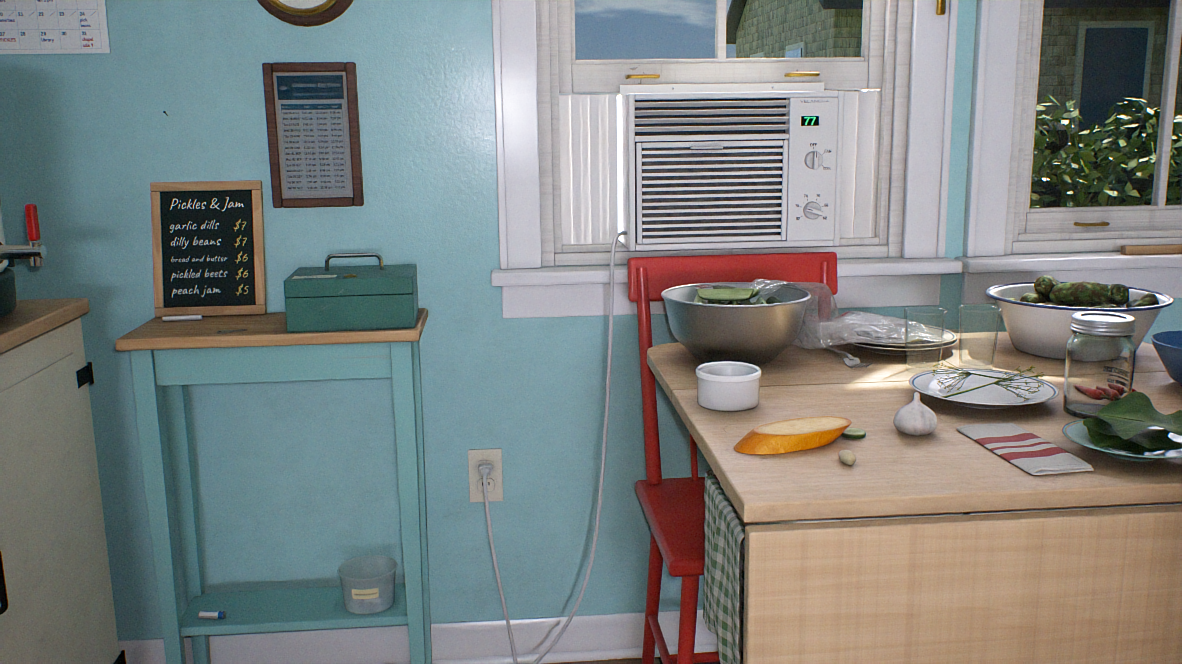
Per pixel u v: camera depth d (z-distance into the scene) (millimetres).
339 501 2125
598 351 2109
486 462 2127
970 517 1076
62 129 1935
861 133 2112
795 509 1070
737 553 1211
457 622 2196
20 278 1982
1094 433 1198
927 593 1075
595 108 2055
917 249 2106
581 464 2154
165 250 1962
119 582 2118
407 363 1848
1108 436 1194
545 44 1982
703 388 1407
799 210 1980
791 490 1099
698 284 1787
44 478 1550
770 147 1976
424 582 2094
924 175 2077
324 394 2078
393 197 2012
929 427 1266
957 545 1067
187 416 1997
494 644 2203
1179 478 1118
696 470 1997
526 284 1995
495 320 2078
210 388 2055
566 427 2135
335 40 1945
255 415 2074
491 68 1980
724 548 1292
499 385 2105
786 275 1992
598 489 2168
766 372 1607
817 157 1941
